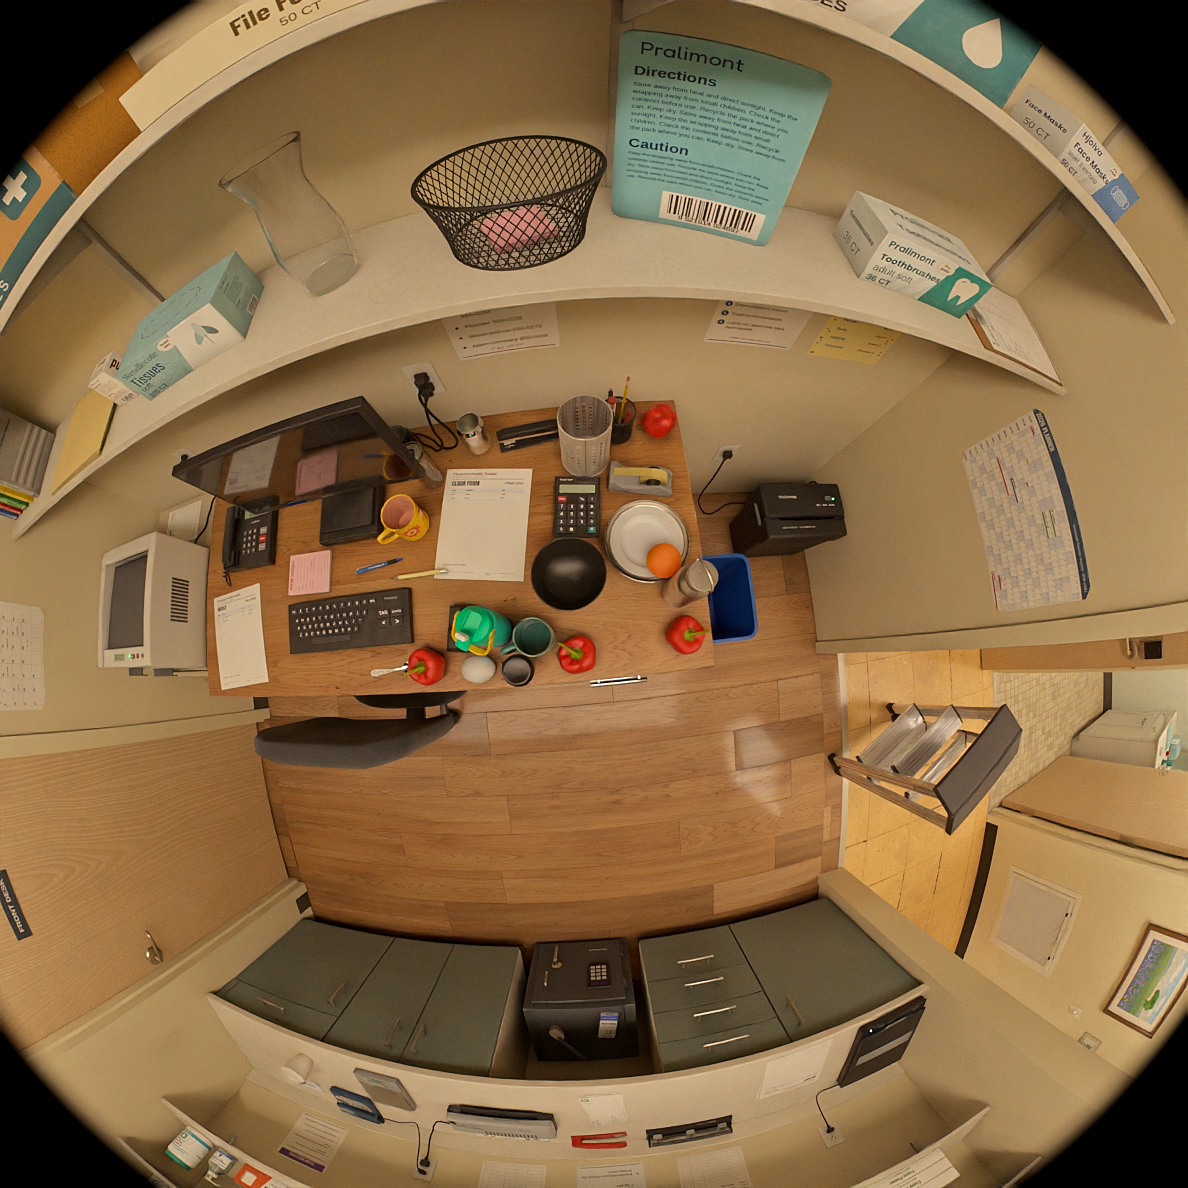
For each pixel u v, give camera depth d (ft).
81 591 2.133
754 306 2.129
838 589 4.835
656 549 2.864
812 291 1.186
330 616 3.007
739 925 4.607
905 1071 1.701
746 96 0.544
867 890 4.227
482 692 5.412
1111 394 0.859
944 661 5.436
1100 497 1.180
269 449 1.927
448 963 4.163
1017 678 5.383
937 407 2.599
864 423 3.607
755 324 2.308
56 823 1.305
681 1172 1.320
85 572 2.190
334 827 5.154
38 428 0.981
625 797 5.255
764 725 5.355
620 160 0.935
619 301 2.127
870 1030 1.985
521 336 2.377
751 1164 1.221
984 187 0.659
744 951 3.998
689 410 3.501
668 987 3.579
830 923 4.049
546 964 4.366
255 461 2.000
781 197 0.930
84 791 1.847
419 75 0.546
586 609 3.092
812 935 3.925
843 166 0.952
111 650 2.344
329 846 5.113
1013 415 1.791
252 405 2.339
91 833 1.743
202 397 1.175
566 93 0.756
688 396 3.266
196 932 2.637
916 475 3.107
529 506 3.180
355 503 3.022
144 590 2.505
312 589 3.075
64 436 1.188
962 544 2.651
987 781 2.786
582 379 2.951
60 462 1.114
